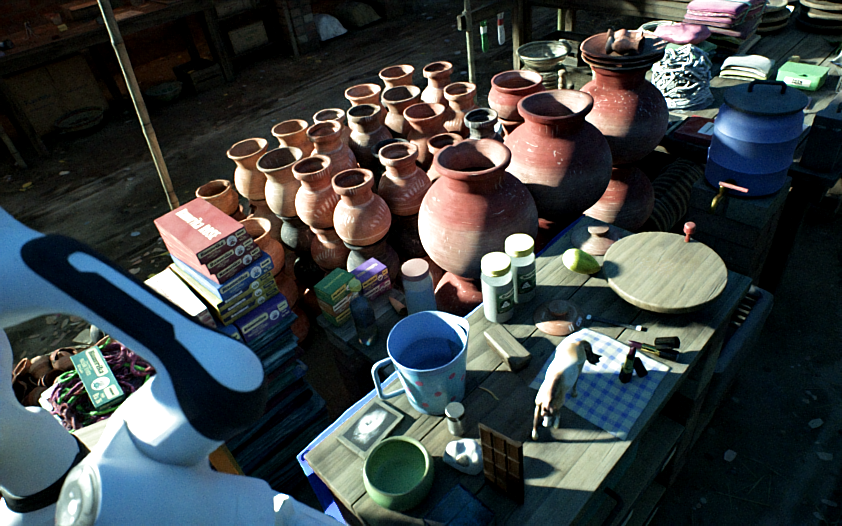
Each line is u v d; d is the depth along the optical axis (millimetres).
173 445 498
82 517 429
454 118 2221
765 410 1804
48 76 4577
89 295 469
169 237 1375
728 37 2295
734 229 1636
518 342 1080
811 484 1597
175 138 4271
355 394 1703
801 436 1717
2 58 3864
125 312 477
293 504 582
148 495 454
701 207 1680
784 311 2125
